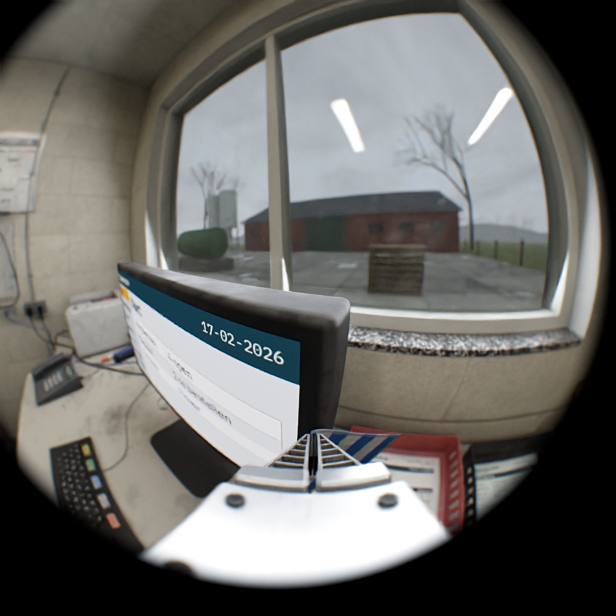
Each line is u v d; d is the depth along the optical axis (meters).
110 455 0.160
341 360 0.107
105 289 0.926
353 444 0.096
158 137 0.861
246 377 0.126
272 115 0.468
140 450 0.211
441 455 0.151
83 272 0.802
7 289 0.337
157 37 0.555
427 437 0.190
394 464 0.182
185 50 0.686
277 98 0.458
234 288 0.158
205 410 0.182
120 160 0.962
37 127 0.389
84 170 0.755
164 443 0.248
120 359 0.540
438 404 0.212
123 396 0.366
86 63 0.465
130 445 0.213
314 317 0.096
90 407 0.267
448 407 0.200
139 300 0.267
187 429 0.308
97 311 0.595
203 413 0.188
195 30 0.594
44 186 0.538
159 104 0.816
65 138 0.586
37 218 0.525
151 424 0.301
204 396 0.174
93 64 0.511
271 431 0.118
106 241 0.940
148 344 0.276
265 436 0.124
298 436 0.104
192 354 0.171
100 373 0.427
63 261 0.686
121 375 0.458
